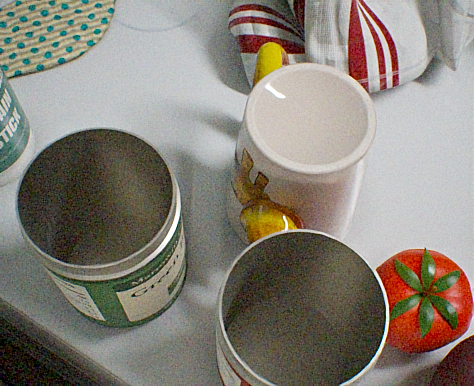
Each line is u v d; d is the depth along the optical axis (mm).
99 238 397
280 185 321
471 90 457
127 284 304
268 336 374
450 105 451
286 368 366
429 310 342
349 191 336
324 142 314
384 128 441
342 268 310
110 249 394
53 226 352
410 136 439
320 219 348
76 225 382
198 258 397
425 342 345
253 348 370
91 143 321
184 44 468
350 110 323
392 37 423
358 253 286
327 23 409
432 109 449
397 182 424
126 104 444
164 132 435
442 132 441
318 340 374
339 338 373
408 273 349
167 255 312
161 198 359
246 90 452
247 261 299
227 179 421
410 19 428
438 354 375
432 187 423
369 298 299
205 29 474
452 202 418
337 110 323
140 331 376
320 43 416
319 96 326
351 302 328
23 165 414
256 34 430
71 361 530
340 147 313
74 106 442
